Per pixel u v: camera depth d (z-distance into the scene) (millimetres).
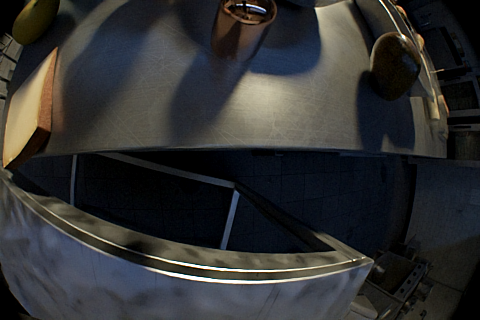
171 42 103
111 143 98
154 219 940
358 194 1311
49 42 62
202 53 109
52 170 727
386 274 1137
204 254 138
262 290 110
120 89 97
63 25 64
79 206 753
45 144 79
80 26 75
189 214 989
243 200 1059
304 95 129
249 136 120
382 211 1460
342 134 140
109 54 91
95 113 93
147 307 90
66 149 87
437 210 1082
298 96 127
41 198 87
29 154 66
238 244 1065
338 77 138
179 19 102
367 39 157
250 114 119
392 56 95
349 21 148
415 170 1627
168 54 103
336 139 138
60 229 73
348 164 1257
